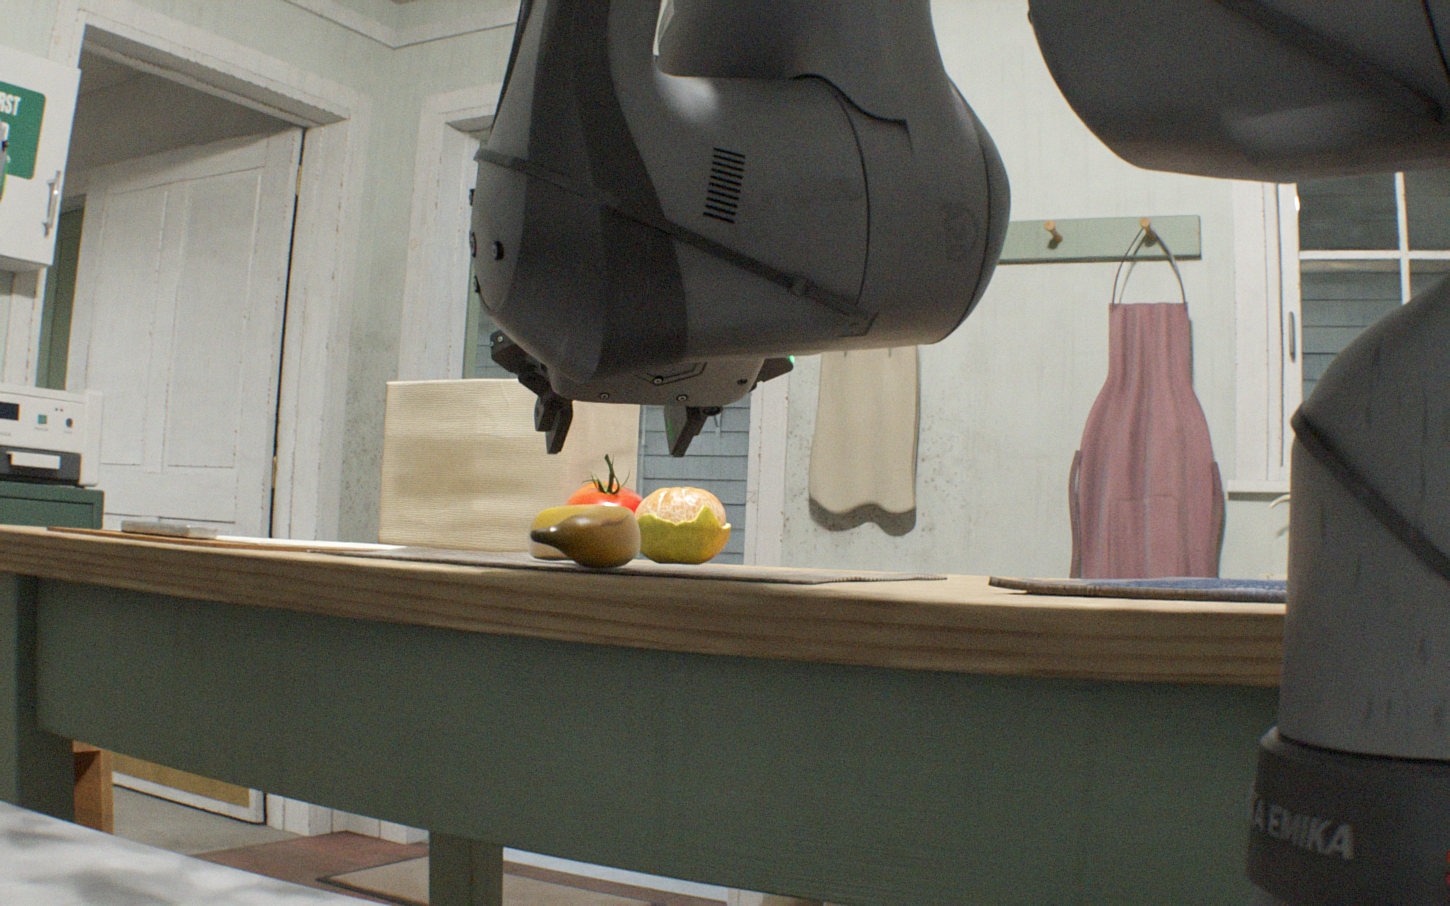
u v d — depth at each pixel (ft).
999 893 1.966
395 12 13.198
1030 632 1.789
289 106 12.195
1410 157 0.993
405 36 13.069
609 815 2.285
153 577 2.586
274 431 12.693
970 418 10.203
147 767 13.053
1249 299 9.239
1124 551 9.395
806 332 1.500
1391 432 0.848
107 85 15.498
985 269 1.522
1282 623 1.632
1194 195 9.513
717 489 22.272
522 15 1.450
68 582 3.023
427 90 12.932
